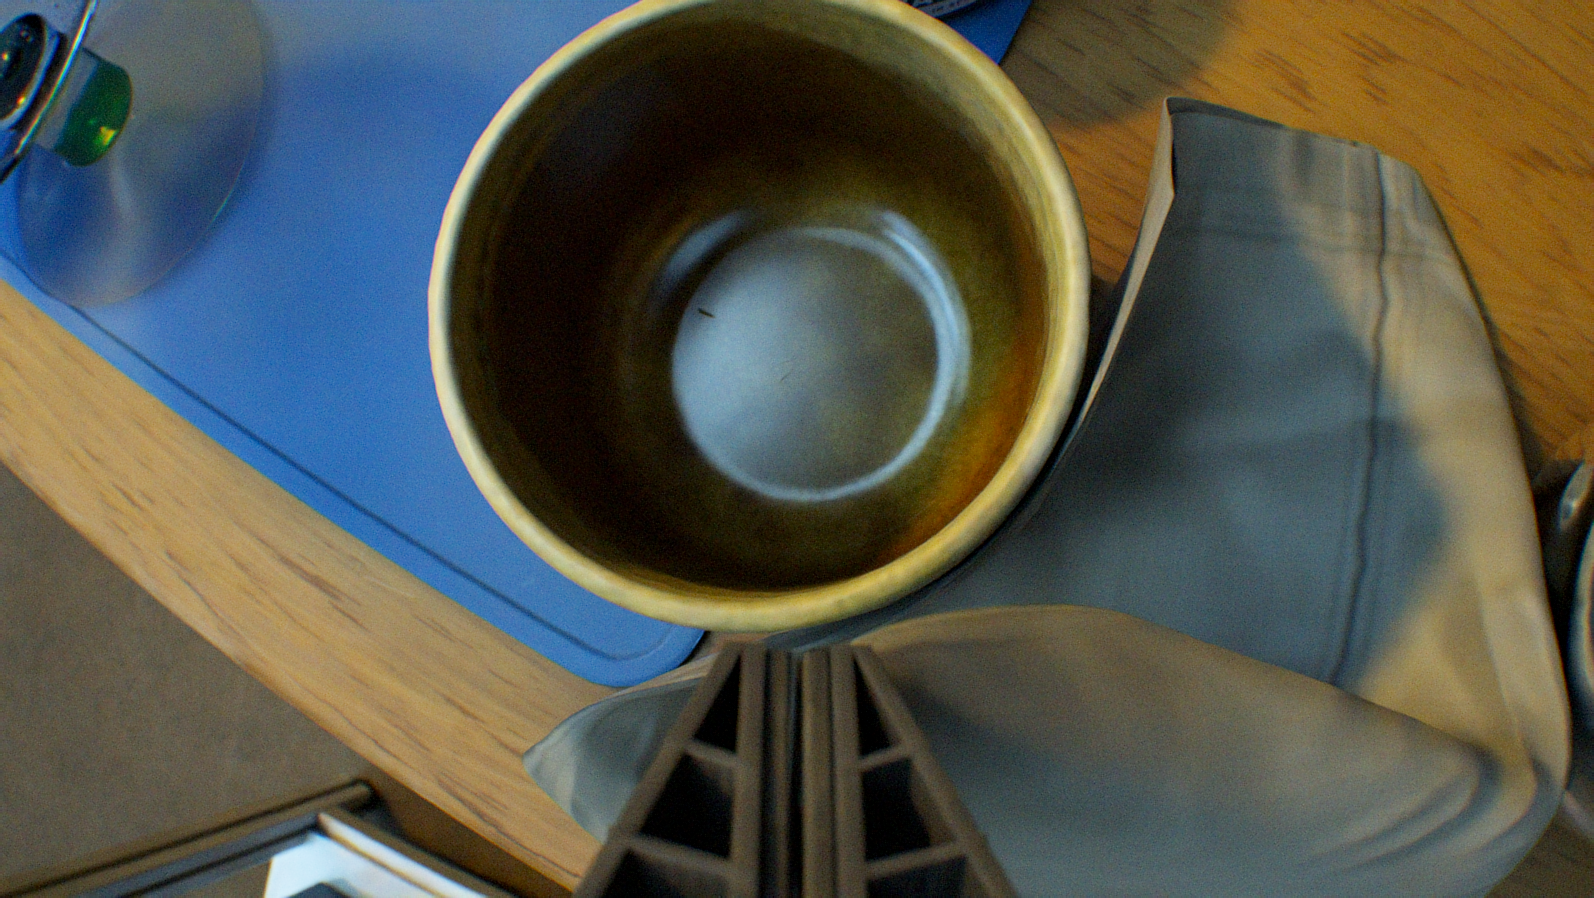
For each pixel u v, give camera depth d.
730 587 0.149
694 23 0.138
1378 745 0.122
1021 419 0.165
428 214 0.215
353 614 0.211
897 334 0.189
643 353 0.192
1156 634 0.120
